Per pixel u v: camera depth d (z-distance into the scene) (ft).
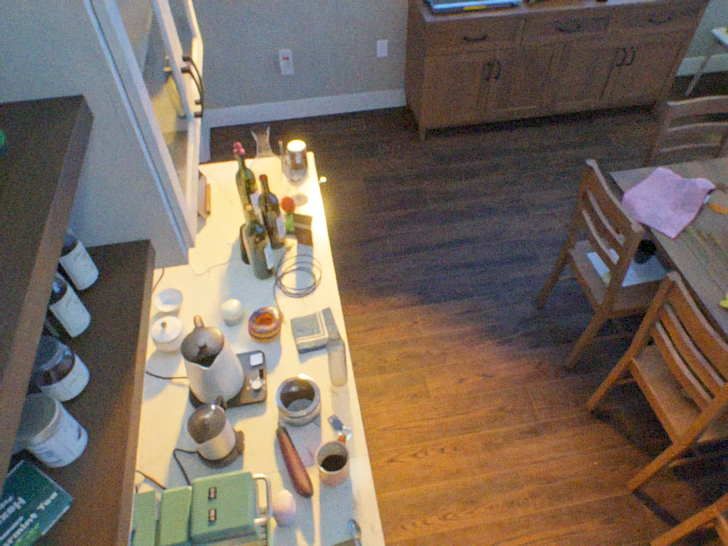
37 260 2.148
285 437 4.697
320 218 6.618
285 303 5.792
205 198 6.737
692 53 13.896
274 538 4.300
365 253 10.291
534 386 8.478
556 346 8.945
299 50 11.946
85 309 3.246
